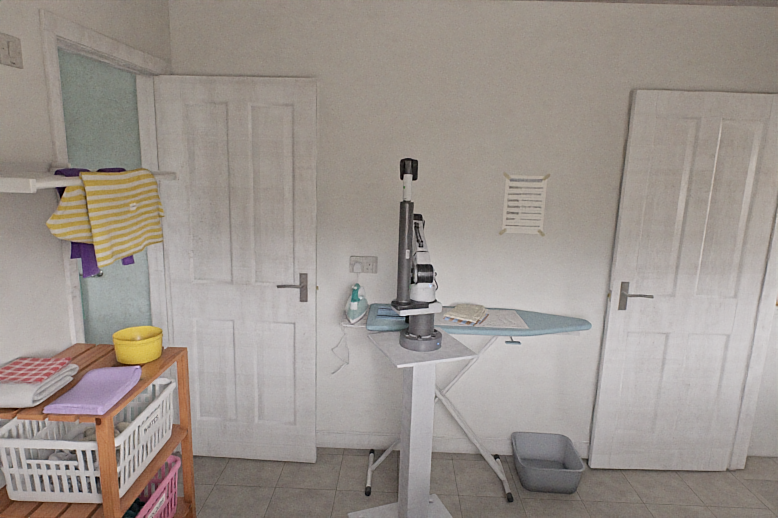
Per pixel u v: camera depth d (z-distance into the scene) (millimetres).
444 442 2831
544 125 2492
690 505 2458
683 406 2661
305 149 2368
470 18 2403
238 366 2608
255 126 2369
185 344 2601
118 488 1349
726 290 2535
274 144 2376
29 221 1560
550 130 2496
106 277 2705
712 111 2355
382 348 1948
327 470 2646
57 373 1420
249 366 2604
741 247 2498
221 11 2426
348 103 2495
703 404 2657
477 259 2634
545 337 2709
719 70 2420
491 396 2784
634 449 2701
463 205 2580
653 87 2443
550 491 2512
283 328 2559
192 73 2486
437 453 2832
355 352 2754
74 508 1379
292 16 2422
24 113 1524
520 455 2804
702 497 2521
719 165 2415
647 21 2386
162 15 2368
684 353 2595
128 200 1297
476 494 2490
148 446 1567
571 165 2526
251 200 2438
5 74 1446
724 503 2480
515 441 2790
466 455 2821
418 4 2397
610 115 2474
